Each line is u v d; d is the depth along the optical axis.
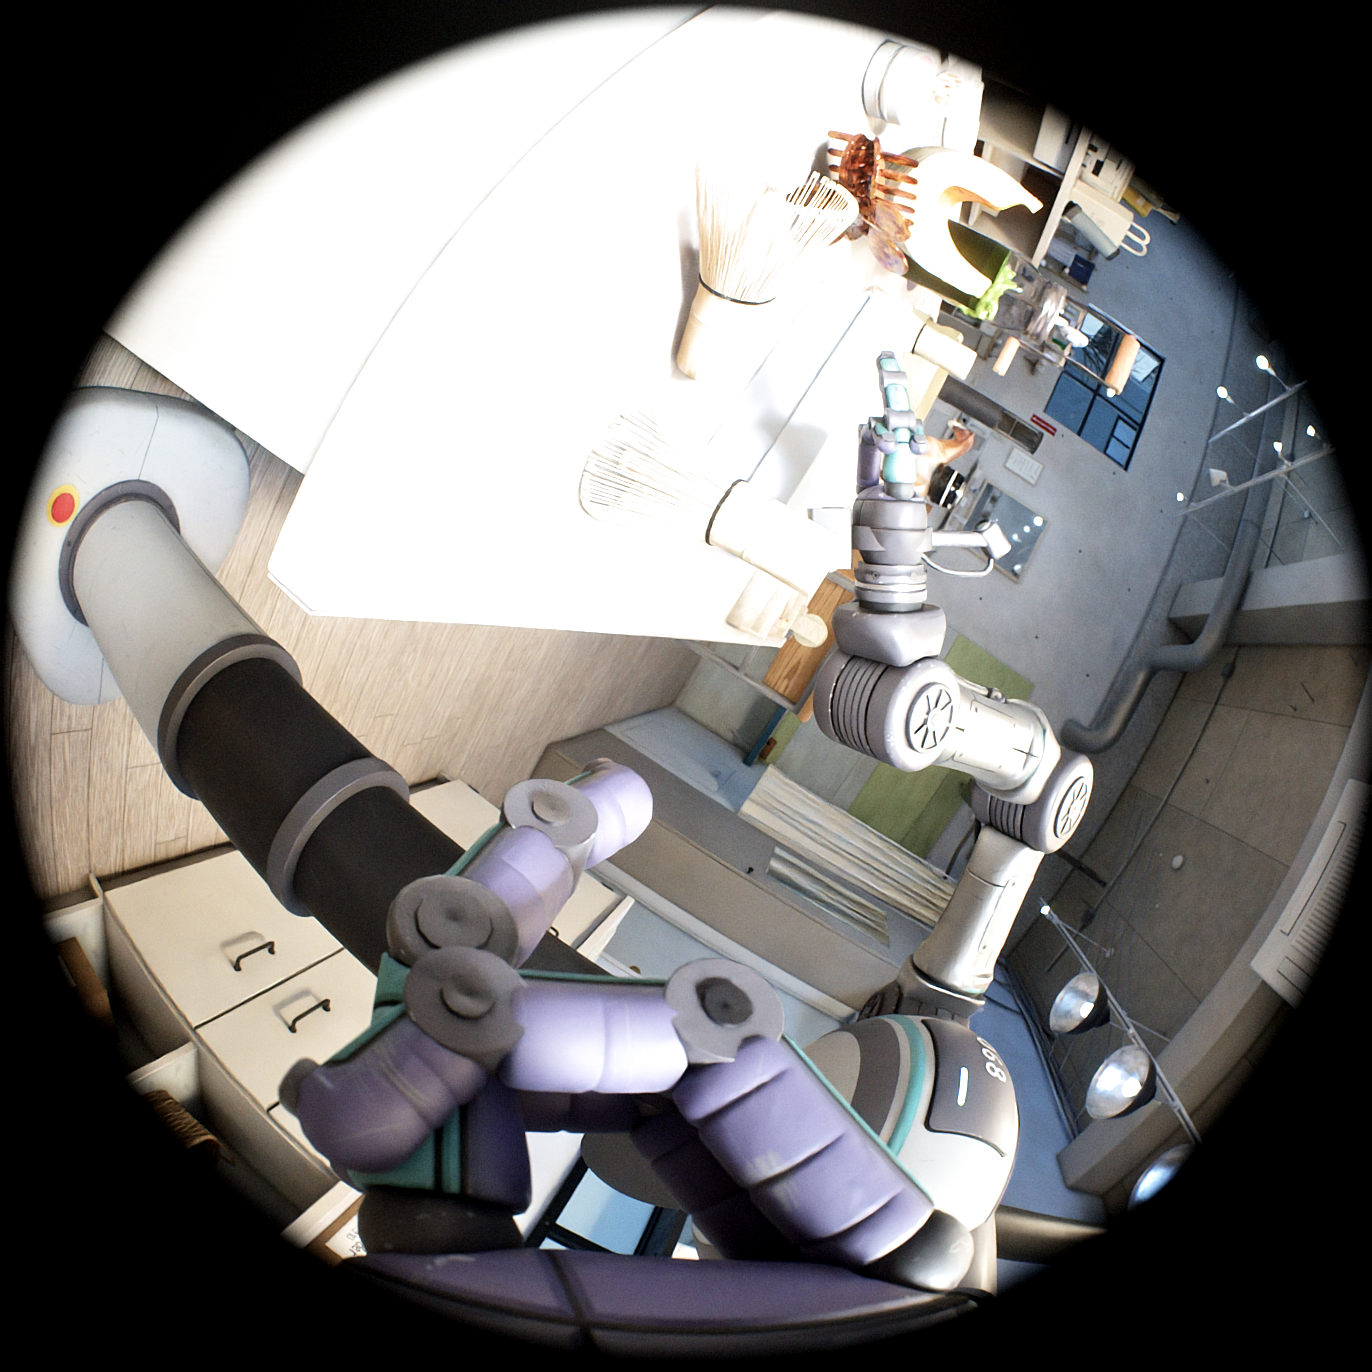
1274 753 2.596
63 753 0.636
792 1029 2.616
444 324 0.150
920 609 0.307
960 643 4.906
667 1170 0.050
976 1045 0.302
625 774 0.088
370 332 0.180
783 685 2.010
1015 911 0.450
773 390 0.369
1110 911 3.707
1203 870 2.850
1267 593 2.770
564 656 2.693
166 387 0.562
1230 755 3.130
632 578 0.404
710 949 2.983
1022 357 4.583
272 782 0.329
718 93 0.146
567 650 2.685
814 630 1.347
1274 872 2.119
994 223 1.613
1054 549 4.673
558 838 0.072
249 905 1.055
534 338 0.181
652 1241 1.072
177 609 0.368
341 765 0.357
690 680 5.453
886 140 0.276
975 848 0.464
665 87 0.130
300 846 0.322
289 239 0.194
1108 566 4.554
